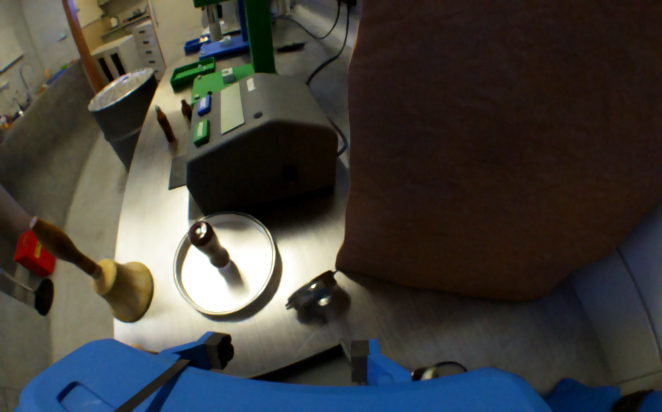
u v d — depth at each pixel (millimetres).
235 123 223
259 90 252
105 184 1479
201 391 63
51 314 799
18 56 661
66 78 1213
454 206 141
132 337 195
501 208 133
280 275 258
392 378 81
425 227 161
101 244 1169
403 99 97
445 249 180
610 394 77
